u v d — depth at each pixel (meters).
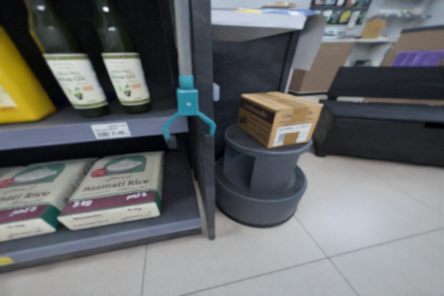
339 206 0.743
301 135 0.490
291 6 1.987
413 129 0.834
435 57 1.172
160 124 0.339
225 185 0.621
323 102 1.120
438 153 0.870
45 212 0.454
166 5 0.516
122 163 0.642
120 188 0.519
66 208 0.459
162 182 0.665
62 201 0.516
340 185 0.862
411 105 1.016
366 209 0.726
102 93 0.342
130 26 0.531
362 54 2.705
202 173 0.422
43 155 0.744
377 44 2.548
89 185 0.537
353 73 1.038
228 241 0.613
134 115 0.354
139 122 0.328
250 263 0.547
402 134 0.861
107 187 0.524
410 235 0.619
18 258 0.439
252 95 0.562
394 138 0.884
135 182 0.545
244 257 0.563
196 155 0.521
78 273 0.531
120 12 0.506
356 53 2.673
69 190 0.554
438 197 0.778
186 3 0.171
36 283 0.509
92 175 0.583
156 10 0.519
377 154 0.962
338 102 1.112
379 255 0.560
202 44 0.221
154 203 0.476
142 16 0.522
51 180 0.560
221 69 0.637
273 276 0.513
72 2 0.473
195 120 0.371
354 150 0.985
